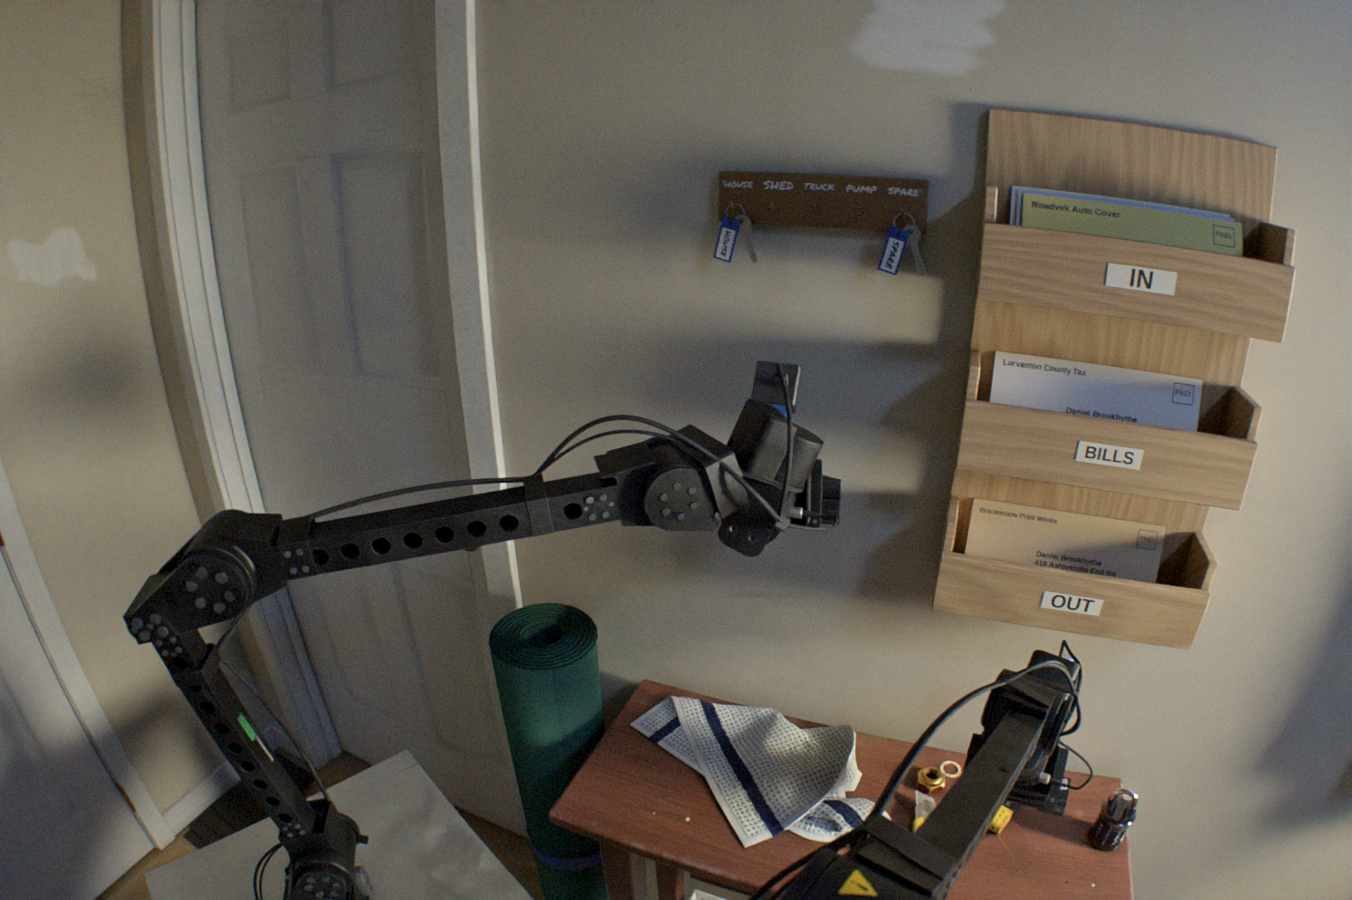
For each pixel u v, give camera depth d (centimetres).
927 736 42.8
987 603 76.0
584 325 94.7
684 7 74.8
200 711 54.7
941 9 64.8
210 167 126.2
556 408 101.2
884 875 29.4
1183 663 78.0
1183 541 72.4
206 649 55.7
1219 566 72.5
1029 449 68.5
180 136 120.3
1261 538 69.2
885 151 72.7
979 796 40.8
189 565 47.8
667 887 117.4
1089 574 71.0
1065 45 61.4
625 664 114.1
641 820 84.5
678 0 74.7
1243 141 56.3
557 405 100.9
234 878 75.0
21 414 110.6
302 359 134.0
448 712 155.7
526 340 99.1
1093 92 62.0
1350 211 54.0
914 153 71.6
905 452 83.9
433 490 129.6
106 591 133.4
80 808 122.5
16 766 107.3
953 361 77.9
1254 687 74.7
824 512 72.5
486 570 116.7
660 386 93.5
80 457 125.4
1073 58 61.6
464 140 90.0
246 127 118.4
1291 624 70.3
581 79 82.5
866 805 82.2
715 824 83.9
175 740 151.9
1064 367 71.6
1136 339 67.9
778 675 103.0
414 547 56.7
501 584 116.5
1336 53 48.9
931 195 72.5
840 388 84.3
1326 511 64.7
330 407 133.8
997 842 77.9
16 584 110.9
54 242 112.1
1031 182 66.9
